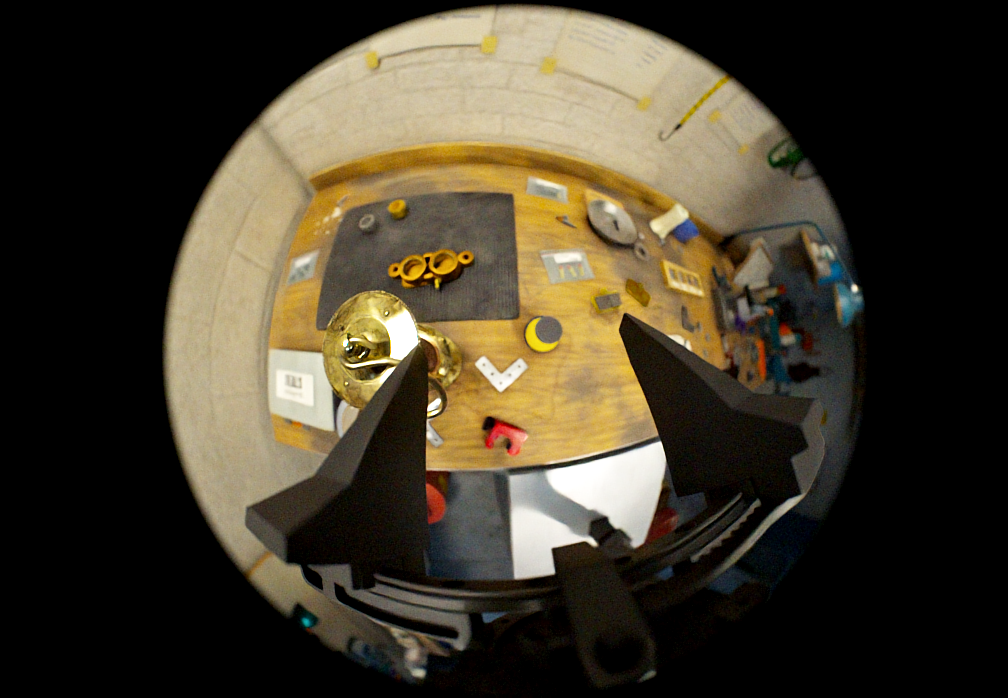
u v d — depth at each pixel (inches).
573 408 13.57
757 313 12.53
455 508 43.04
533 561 13.44
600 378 14.12
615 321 14.75
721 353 18.13
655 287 16.07
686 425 2.01
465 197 13.19
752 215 11.31
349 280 11.13
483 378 12.64
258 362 8.42
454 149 11.74
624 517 15.54
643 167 12.77
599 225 14.74
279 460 8.94
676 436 2.21
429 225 12.51
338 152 7.66
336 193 10.99
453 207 12.95
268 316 9.52
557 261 13.76
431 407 11.75
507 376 12.76
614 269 15.21
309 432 9.68
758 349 20.42
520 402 12.94
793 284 19.62
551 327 11.14
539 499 14.17
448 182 13.20
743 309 19.82
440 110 7.48
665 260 16.89
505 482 46.17
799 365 37.82
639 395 14.73
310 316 10.40
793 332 38.40
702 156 8.00
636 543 15.72
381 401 2.01
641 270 15.89
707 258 19.50
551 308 13.82
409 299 11.96
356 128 6.17
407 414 2.36
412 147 10.43
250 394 7.11
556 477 14.57
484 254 13.10
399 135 8.90
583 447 13.51
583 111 7.91
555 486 14.50
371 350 3.61
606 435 13.92
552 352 13.58
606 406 14.06
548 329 11.10
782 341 24.54
